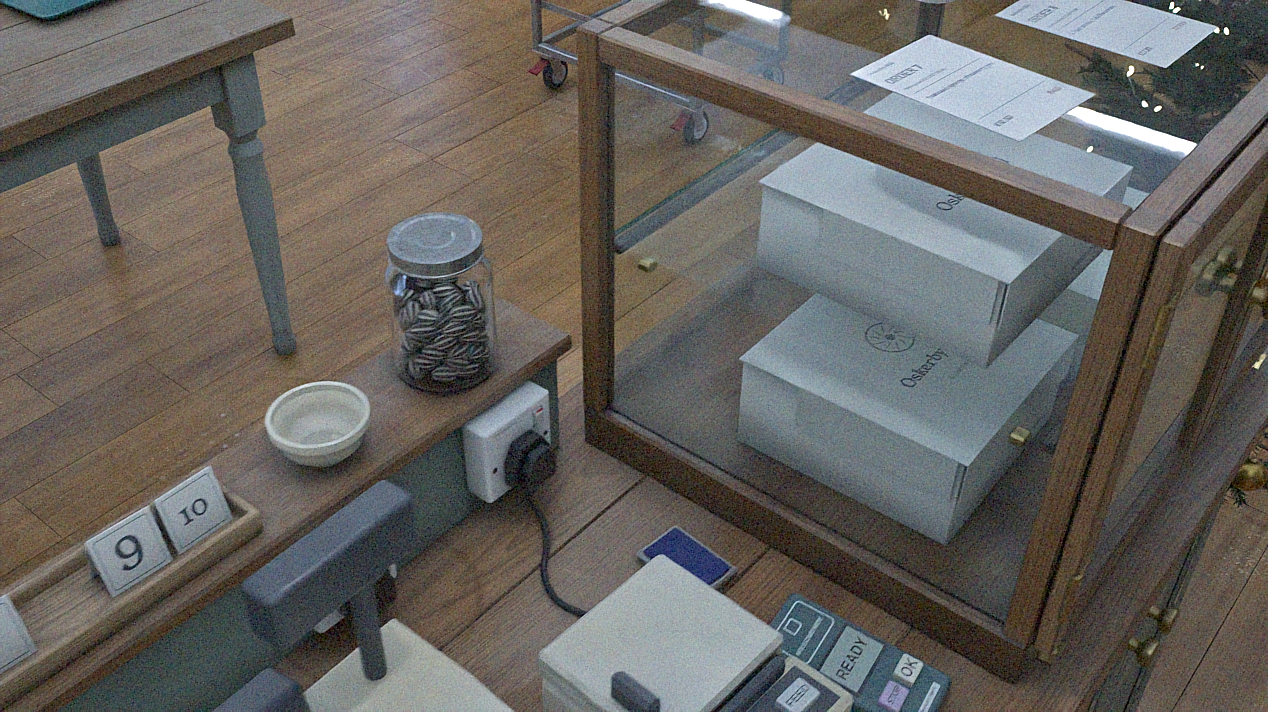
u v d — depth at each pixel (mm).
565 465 1274
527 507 1227
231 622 1009
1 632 876
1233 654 2249
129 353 2896
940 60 989
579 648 940
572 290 3111
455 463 1163
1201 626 2299
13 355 2885
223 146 3662
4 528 2459
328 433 1082
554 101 3907
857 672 1039
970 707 1049
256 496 1032
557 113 3845
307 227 3324
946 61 988
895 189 1058
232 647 1022
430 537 1180
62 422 2706
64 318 2998
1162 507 1236
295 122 3781
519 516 1217
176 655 974
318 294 3086
